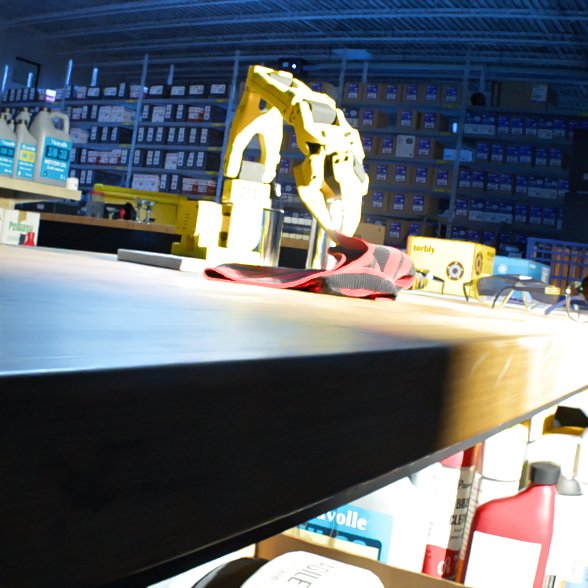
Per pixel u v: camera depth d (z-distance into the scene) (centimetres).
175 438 16.9
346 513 89.3
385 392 26.6
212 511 18.5
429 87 669.4
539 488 97.7
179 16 1346.8
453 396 33.2
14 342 16.4
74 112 863.7
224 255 100.7
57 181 320.8
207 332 24.4
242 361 19.0
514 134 636.5
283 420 20.8
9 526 13.0
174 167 798.9
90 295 33.4
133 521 15.9
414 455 30.0
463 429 35.2
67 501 14.2
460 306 97.4
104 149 894.7
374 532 87.9
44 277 42.2
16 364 13.7
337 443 23.9
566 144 612.5
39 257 75.2
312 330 30.5
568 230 393.5
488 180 645.3
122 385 15.2
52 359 14.9
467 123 652.8
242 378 18.9
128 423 15.5
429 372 30.1
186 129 787.0
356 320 40.6
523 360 43.5
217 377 18.0
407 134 700.7
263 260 125.6
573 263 324.7
